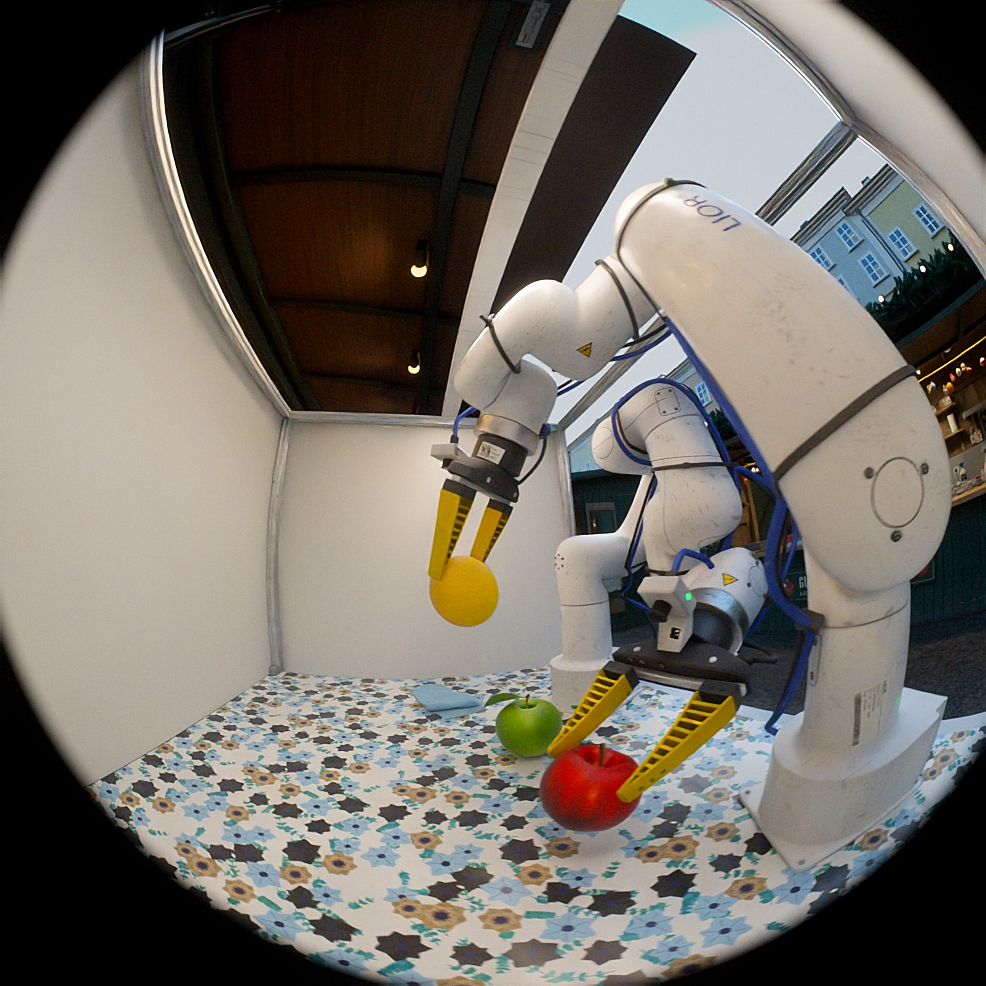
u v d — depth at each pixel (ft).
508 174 0.846
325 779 0.629
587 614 1.511
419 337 4.229
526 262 2.943
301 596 1.855
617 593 1.611
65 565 0.241
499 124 1.709
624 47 0.951
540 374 1.255
